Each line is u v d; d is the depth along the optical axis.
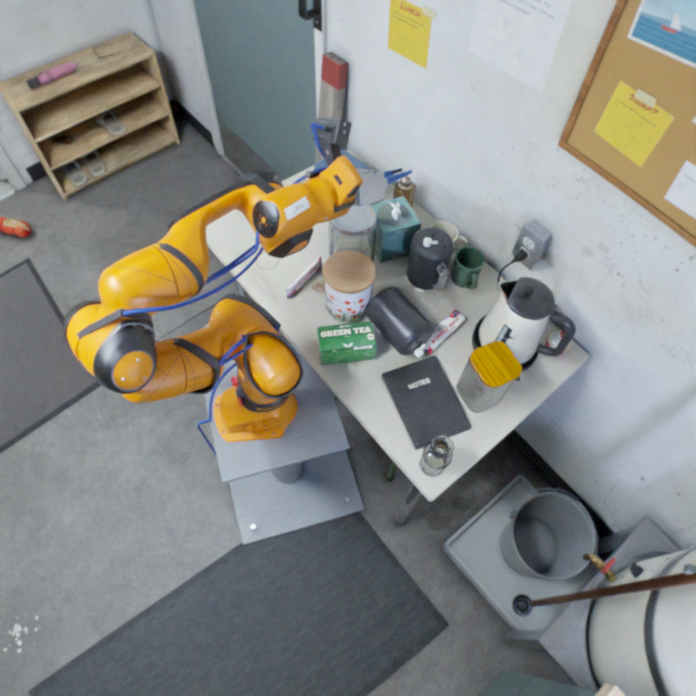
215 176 2.699
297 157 2.102
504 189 1.277
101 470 1.889
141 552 1.745
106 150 2.746
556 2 0.873
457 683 1.558
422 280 1.389
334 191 0.940
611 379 1.333
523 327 1.162
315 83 1.680
